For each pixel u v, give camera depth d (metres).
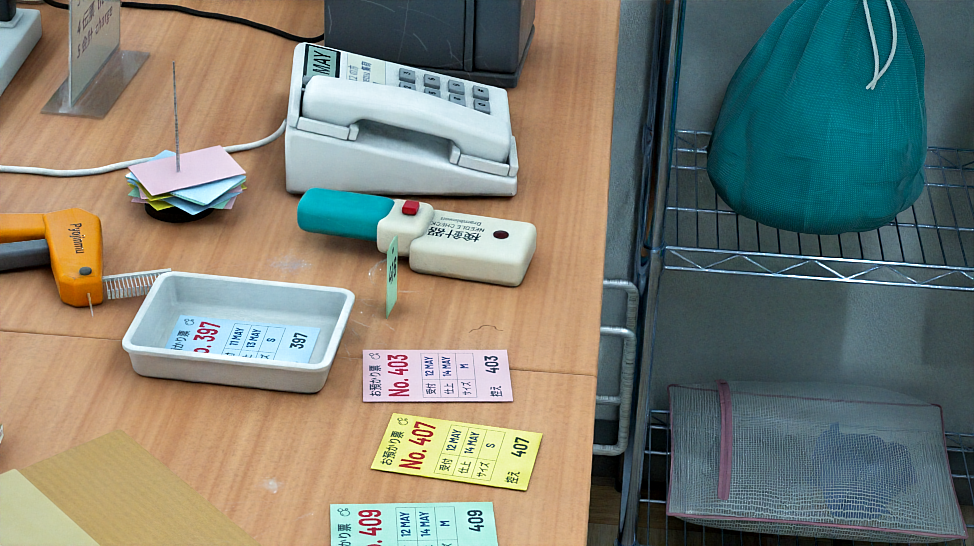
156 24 2.051
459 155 1.723
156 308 1.537
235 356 1.462
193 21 2.061
